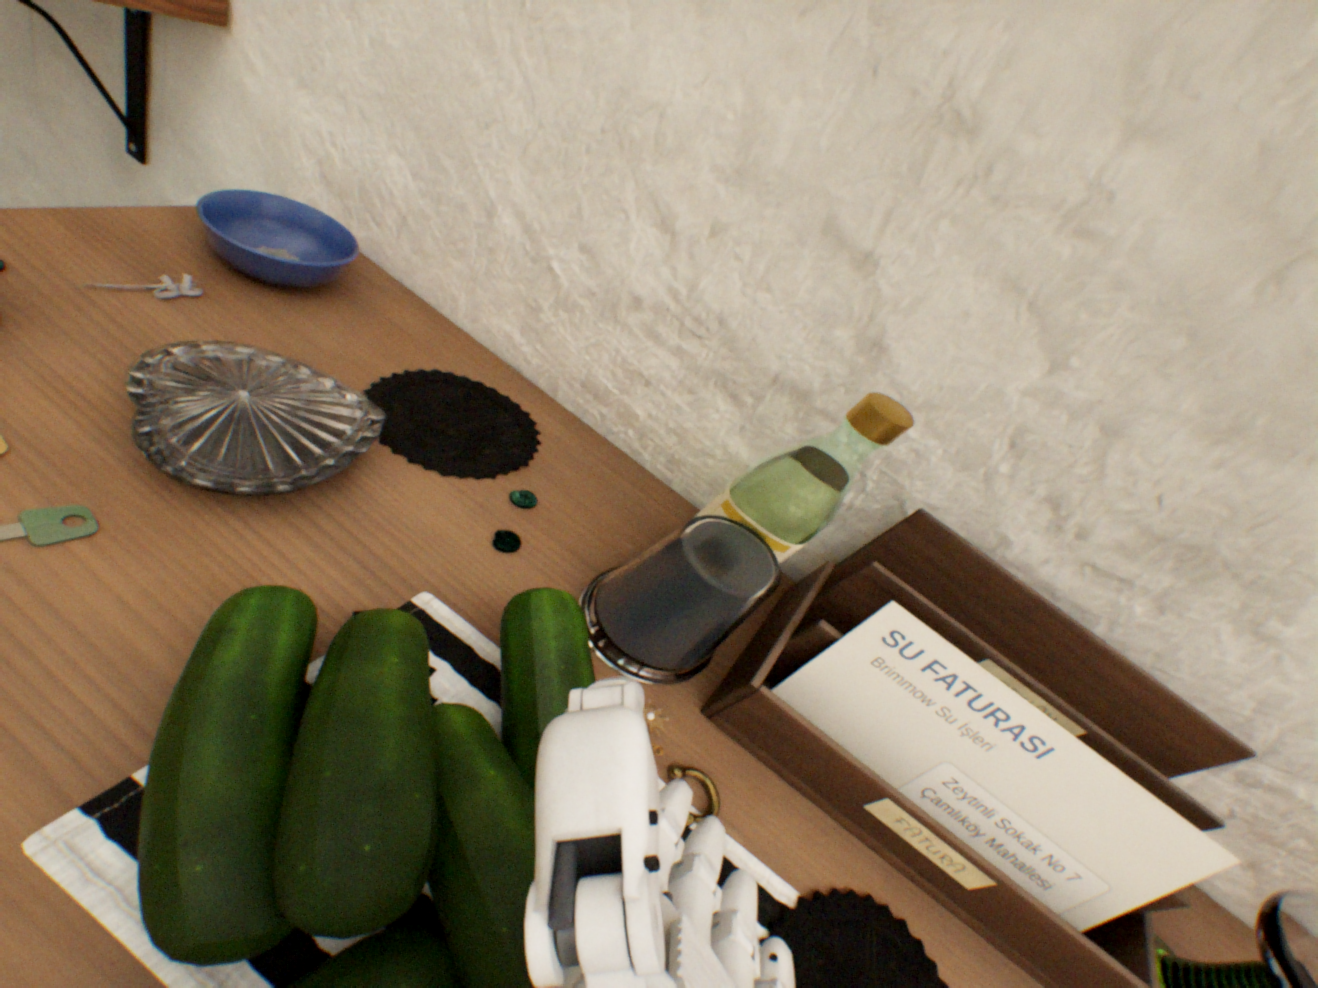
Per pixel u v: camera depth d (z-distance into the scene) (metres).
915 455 0.419
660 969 0.090
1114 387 0.351
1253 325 0.312
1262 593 0.366
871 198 0.359
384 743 0.214
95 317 0.371
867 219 0.365
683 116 0.383
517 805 0.229
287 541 0.330
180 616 0.282
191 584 0.293
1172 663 0.408
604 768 0.108
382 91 0.468
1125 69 0.290
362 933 0.191
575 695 0.142
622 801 0.104
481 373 0.502
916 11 0.313
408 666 0.254
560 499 0.444
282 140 0.533
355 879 0.183
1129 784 0.332
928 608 0.379
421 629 0.291
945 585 0.420
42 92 0.644
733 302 0.424
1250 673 0.389
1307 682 0.377
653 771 0.120
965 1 0.303
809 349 0.417
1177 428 0.347
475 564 0.373
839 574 0.453
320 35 0.469
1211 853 0.328
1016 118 0.315
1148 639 0.407
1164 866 0.337
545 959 0.089
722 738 0.368
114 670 0.257
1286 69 0.268
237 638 0.247
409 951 0.204
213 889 0.191
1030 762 0.344
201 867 0.193
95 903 0.210
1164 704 0.391
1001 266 0.347
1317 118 0.271
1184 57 0.280
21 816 0.216
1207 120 0.286
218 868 0.194
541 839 0.101
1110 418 0.359
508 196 0.462
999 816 0.356
